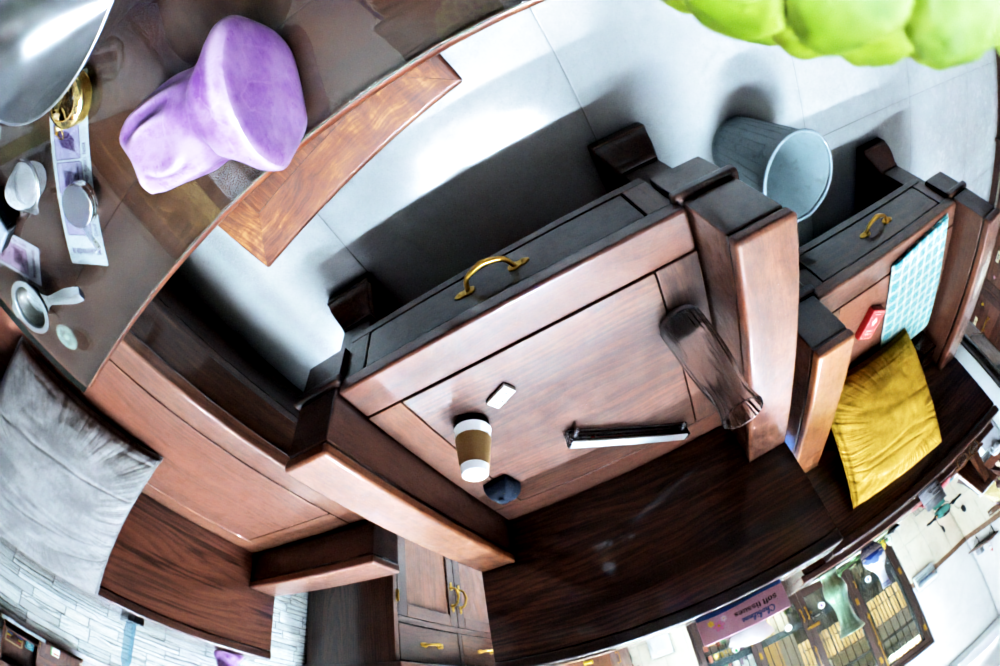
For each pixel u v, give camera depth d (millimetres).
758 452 753
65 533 405
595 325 610
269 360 1033
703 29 641
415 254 912
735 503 734
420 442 728
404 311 711
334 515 879
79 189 193
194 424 622
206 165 182
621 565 773
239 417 688
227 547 924
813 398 665
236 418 679
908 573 2538
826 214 981
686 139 810
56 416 439
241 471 727
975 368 861
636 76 710
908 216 623
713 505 758
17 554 376
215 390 658
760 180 674
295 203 422
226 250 811
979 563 1837
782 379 593
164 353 572
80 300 240
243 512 837
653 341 652
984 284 1227
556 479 885
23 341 411
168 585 679
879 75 674
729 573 643
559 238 618
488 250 934
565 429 766
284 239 447
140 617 556
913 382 703
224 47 130
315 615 1210
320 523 895
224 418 643
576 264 540
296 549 941
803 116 776
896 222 638
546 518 942
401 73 233
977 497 2034
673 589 681
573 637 705
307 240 841
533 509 967
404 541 1373
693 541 729
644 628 650
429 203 840
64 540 400
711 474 807
